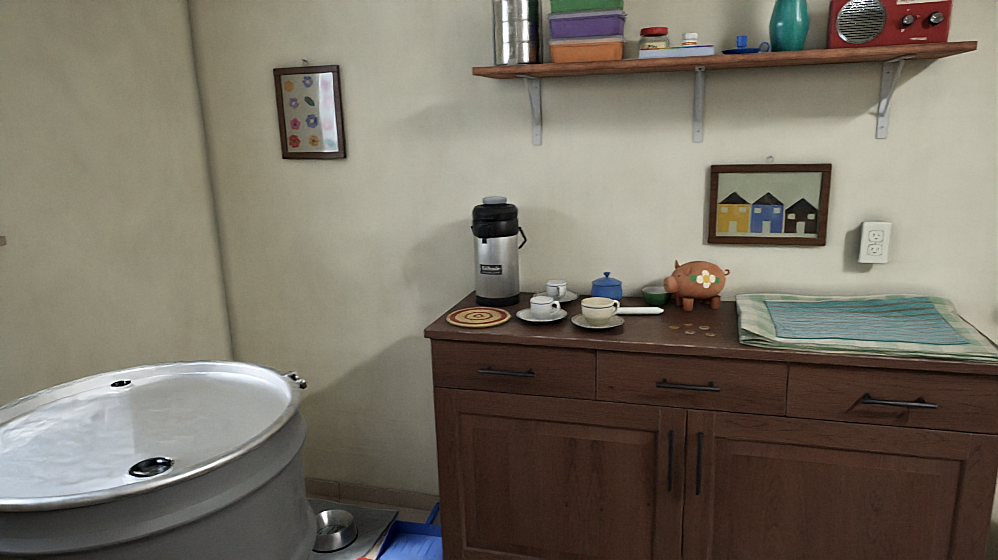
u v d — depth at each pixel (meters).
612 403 1.747
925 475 1.573
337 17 2.170
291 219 2.391
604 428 1.778
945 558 1.611
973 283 1.841
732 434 1.677
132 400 1.460
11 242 1.744
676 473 1.742
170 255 2.275
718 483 1.725
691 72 1.916
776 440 1.650
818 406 1.603
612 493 1.808
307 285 2.437
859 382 1.564
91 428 1.328
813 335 1.647
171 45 2.244
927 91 1.767
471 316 1.904
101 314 2.018
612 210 2.068
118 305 2.076
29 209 1.788
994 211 1.788
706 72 1.905
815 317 1.798
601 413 1.762
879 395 1.559
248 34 2.271
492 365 1.817
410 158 2.213
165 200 2.244
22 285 1.777
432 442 2.443
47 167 1.833
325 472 2.611
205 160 2.419
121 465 1.178
